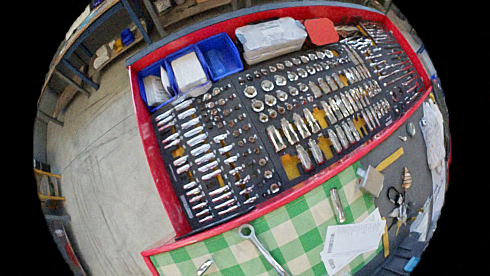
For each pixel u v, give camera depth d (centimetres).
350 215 27.7
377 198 28.1
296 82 48.4
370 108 46.9
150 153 38.6
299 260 26.5
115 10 79.3
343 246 26.5
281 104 47.1
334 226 27.4
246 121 46.4
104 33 126.3
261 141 45.4
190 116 48.1
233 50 47.8
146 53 41.5
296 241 27.3
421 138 30.1
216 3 139.7
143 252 26.3
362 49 51.7
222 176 44.0
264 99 47.4
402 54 53.2
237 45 49.3
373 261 25.3
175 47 45.0
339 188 28.7
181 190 43.5
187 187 43.2
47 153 138.0
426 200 26.6
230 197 44.6
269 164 44.3
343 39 54.4
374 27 55.8
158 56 44.8
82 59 128.3
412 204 26.4
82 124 142.4
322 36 47.0
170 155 45.1
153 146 42.1
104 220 123.8
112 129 139.6
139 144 136.3
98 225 122.5
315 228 27.6
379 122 46.0
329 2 46.1
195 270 26.5
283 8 44.6
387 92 48.1
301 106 47.0
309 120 45.4
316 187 28.9
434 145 25.4
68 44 62.2
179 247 26.8
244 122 46.4
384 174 28.9
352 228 27.1
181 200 43.0
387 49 53.8
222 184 45.2
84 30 68.5
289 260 26.6
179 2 137.2
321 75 48.9
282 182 43.5
